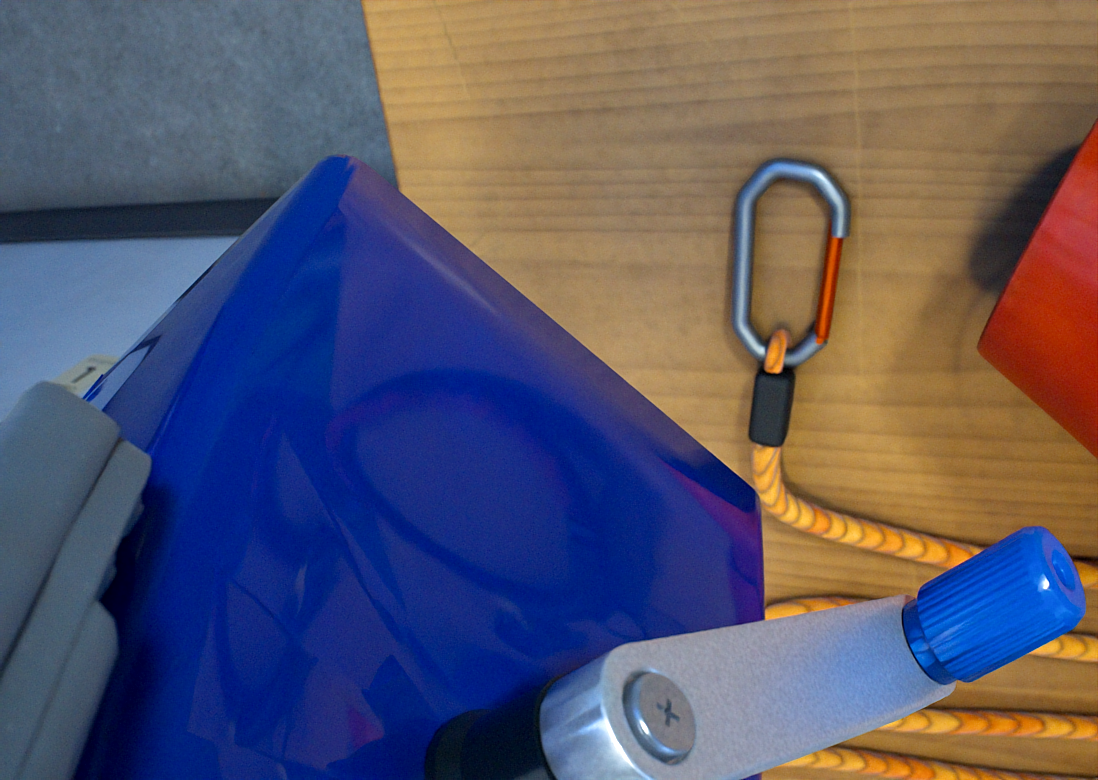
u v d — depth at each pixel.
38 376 1.124
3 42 1.494
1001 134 0.337
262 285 0.127
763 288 0.388
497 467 0.137
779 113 0.359
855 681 0.123
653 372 0.418
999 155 0.340
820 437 0.406
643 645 0.102
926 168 0.350
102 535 0.077
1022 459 0.383
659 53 0.363
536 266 0.414
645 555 0.148
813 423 0.405
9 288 1.364
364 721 0.105
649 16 0.359
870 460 0.404
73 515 0.076
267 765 0.096
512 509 0.135
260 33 1.352
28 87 1.514
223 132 1.436
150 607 0.096
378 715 0.107
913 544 0.403
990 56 0.327
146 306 1.234
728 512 0.167
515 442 0.142
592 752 0.095
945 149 0.345
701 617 0.150
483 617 0.123
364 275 0.139
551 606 0.131
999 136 0.337
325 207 0.141
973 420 0.383
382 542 0.119
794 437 0.410
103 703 0.089
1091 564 0.385
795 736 0.111
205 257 1.332
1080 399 0.285
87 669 0.067
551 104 0.384
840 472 0.410
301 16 1.323
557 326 0.161
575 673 0.101
